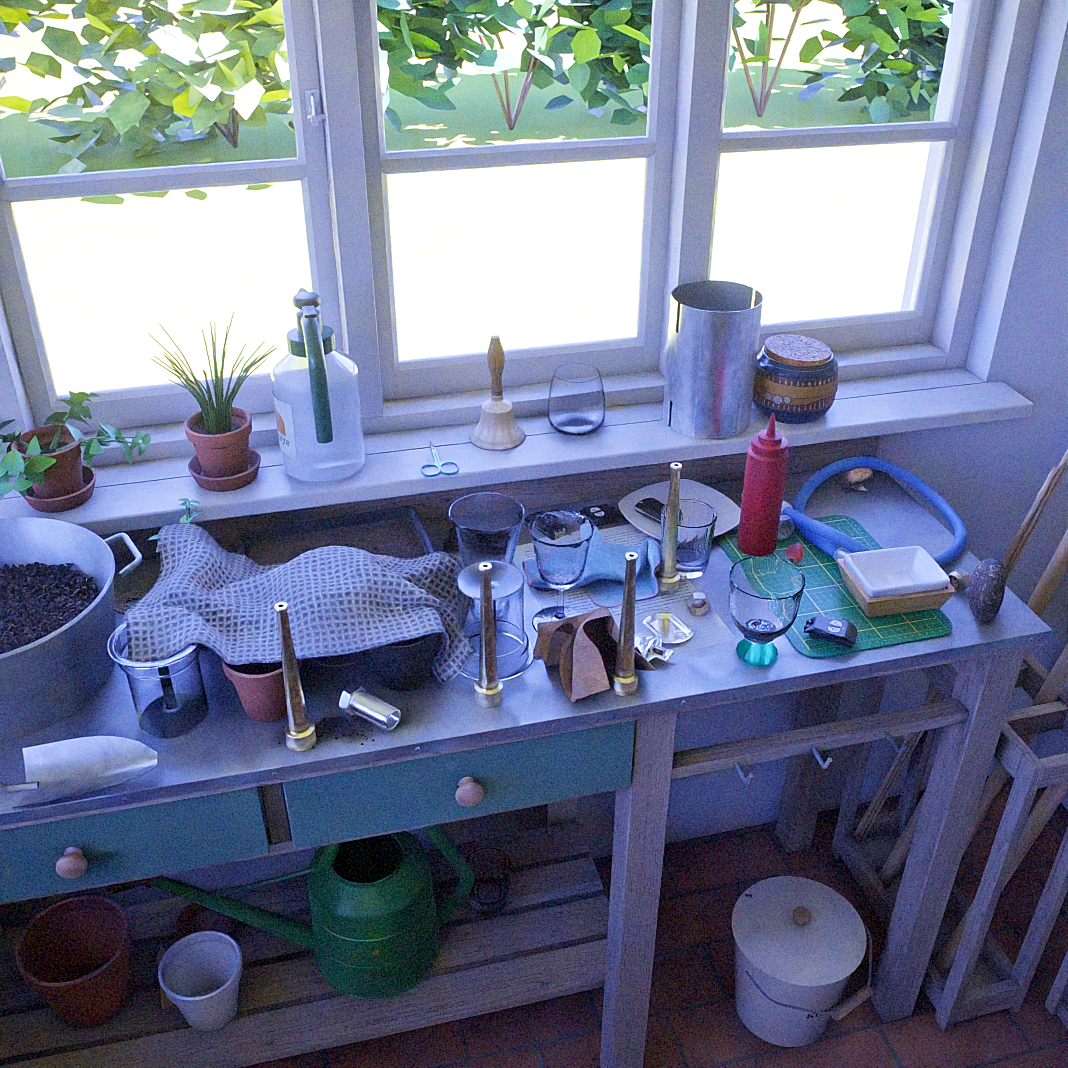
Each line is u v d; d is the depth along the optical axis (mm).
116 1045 1616
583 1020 1899
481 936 1785
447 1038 1869
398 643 1362
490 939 1780
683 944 2030
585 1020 1899
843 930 1799
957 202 1761
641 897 1535
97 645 1288
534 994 1695
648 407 1735
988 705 1508
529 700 1313
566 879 1883
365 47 1423
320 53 1379
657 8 1494
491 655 1271
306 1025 1648
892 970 1835
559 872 1895
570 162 1579
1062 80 1570
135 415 1604
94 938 1693
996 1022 1890
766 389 1666
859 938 1794
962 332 1831
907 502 1697
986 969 1937
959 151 1714
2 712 1220
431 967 1725
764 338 1804
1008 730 1605
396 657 1279
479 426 1629
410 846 1685
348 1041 1639
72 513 1467
